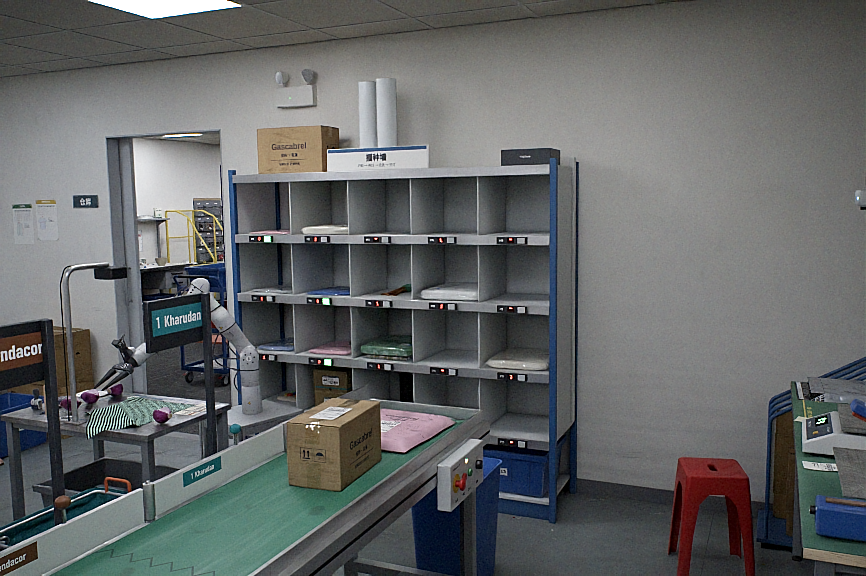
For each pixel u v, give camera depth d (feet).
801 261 12.286
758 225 12.481
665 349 13.278
